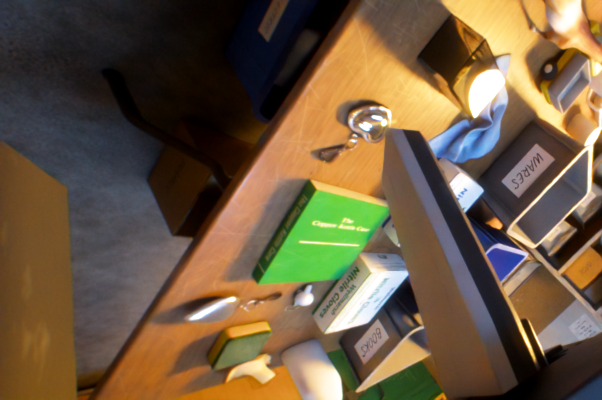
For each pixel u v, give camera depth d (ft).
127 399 1.427
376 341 2.389
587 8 1.645
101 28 1.857
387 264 1.963
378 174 1.478
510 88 1.693
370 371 2.384
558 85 1.726
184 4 2.011
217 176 2.001
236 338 1.523
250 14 2.151
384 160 0.206
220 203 1.083
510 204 2.060
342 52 0.973
